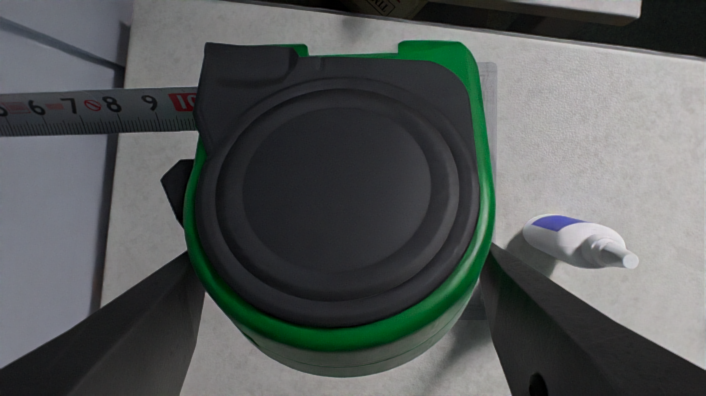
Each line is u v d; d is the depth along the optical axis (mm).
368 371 113
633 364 79
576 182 385
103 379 82
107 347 84
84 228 407
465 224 102
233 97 119
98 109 142
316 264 99
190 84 391
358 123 113
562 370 90
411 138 111
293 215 104
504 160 386
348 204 105
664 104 380
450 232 102
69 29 354
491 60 383
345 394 398
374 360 105
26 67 317
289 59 125
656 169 382
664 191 383
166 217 396
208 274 102
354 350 97
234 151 112
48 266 366
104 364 82
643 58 379
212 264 102
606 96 381
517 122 384
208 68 124
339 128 113
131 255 399
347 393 398
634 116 381
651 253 385
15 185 321
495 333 117
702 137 380
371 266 99
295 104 116
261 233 103
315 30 386
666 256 385
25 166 328
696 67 378
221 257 101
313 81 120
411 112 114
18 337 343
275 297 97
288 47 127
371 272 98
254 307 99
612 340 86
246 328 100
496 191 387
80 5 362
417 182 106
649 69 379
